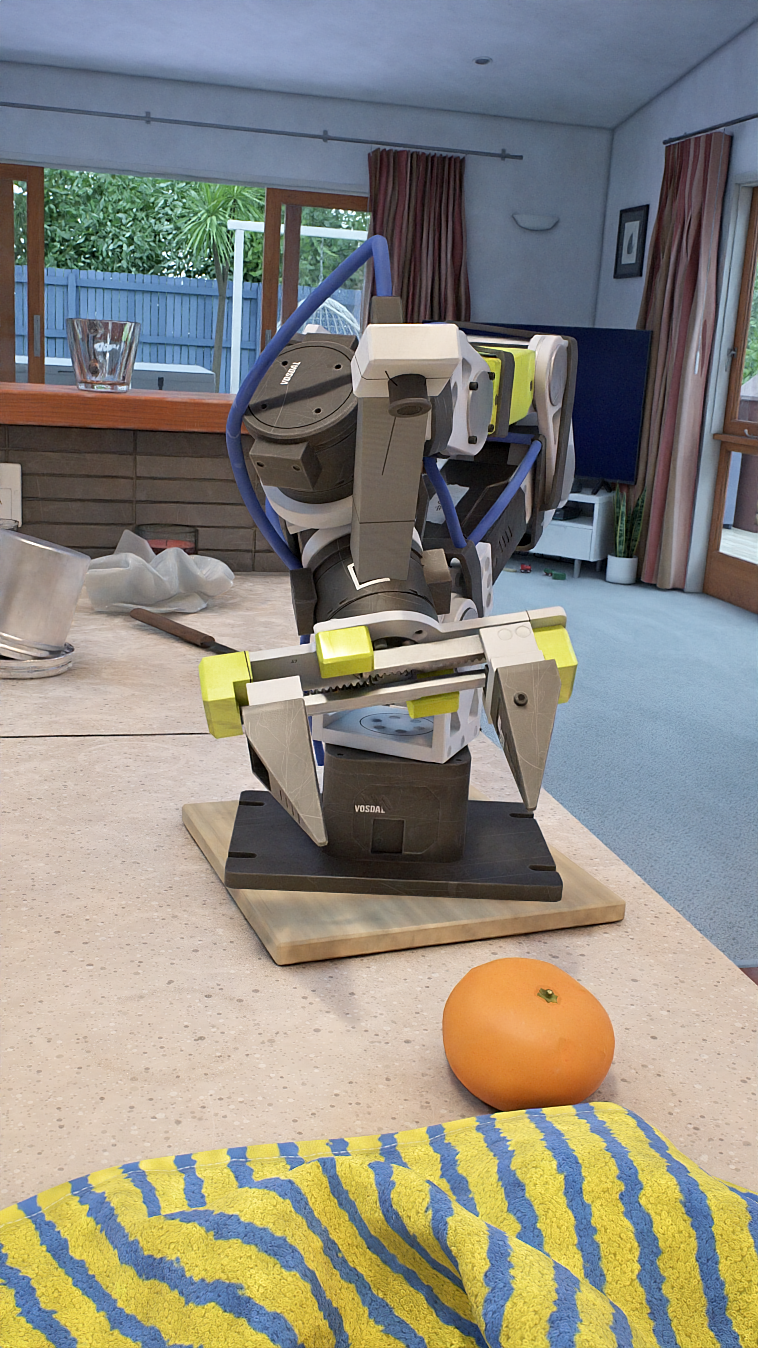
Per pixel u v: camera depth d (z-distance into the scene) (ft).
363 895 2.192
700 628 19.716
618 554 23.240
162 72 23.027
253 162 24.075
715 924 9.242
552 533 23.631
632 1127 1.500
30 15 20.716
